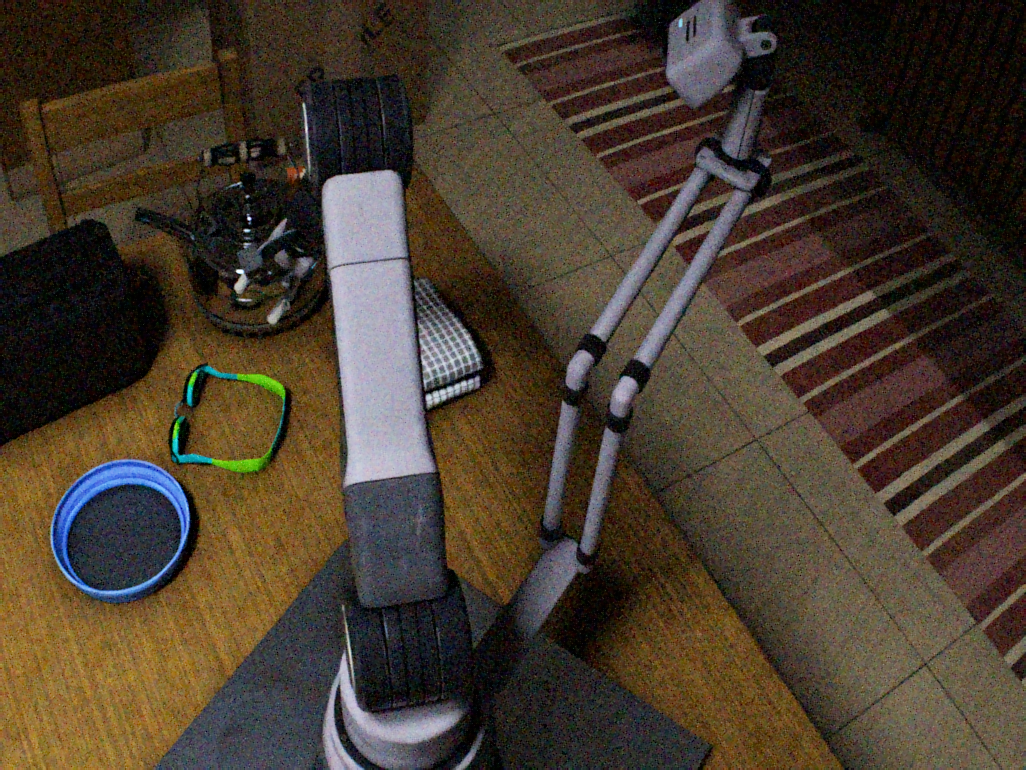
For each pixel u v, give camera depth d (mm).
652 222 2857
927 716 2033
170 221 1408
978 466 2432
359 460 773
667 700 1204
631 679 1218
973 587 2223
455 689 809
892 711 2037
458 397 1451
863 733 2005
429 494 780
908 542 2291
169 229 1409
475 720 924
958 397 2562
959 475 2411
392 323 773
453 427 1419
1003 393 2586
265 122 2763
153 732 1124
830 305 2719
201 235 1425
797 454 2419
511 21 3409
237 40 2685
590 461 1404
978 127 2790
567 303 2647
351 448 775
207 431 1381
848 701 2046
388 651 785
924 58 2884
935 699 2057
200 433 1378
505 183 2905
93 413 1381
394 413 777
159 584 1227
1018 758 1977
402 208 772
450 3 3451
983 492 2386
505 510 1347
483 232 2779
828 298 2735
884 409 2517
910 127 3025
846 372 2580
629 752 1146
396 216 769
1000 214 2818
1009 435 2501
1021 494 2391
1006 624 2169
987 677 2092
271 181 1507
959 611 2189
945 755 1980
